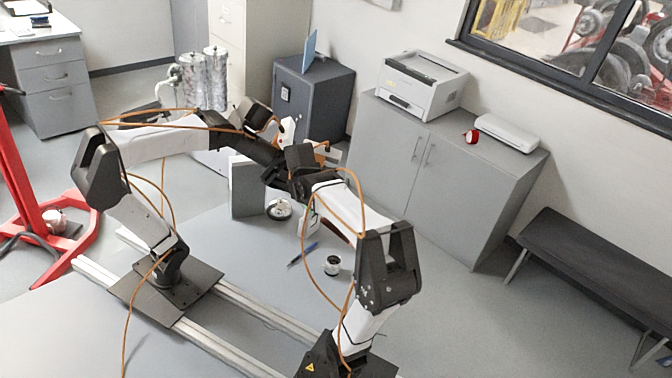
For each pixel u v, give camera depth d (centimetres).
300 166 84.7
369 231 63.8
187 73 272.1
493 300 247.6
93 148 75.6
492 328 231.7
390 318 226.5
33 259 219.3
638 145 213.5
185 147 84.0
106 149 71.8
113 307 101.4
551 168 248.9
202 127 76.7
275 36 318.7
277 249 124.4
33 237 211.0
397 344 214.8
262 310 103.9
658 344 204.6
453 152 235.6
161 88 381.3
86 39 356.6
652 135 207.6
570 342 232.4
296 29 330.2
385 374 95.2
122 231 116.4
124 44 382.0
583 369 220.0
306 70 309.3
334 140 349.9
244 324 103.6
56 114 291.8
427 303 238.3
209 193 281.4
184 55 272.9
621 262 226.7
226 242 123.4
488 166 223.8
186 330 96.5
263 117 93.2
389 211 294.9
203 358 95.2
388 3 272.4
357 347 79.8
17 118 312.5
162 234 92.4
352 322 76.4
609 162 225.9
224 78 295.2
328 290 115.7
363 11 298.9
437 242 275.0
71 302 100.6
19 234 211.5
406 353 211.5
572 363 221.9
